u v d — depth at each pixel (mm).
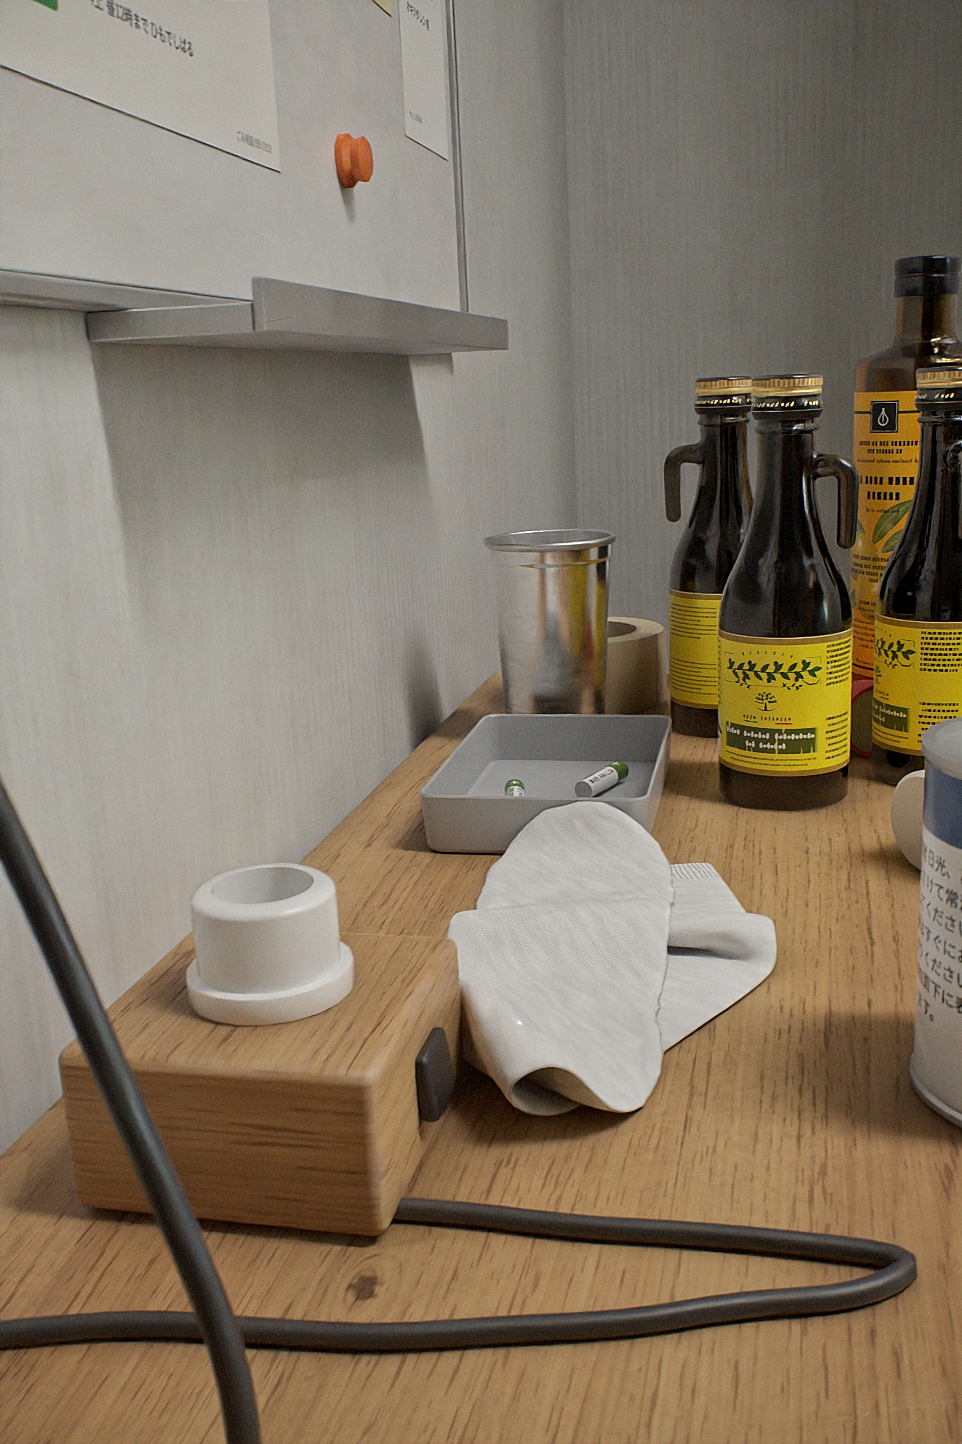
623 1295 326
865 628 848
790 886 580
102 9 447
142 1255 350
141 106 475
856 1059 432
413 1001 376
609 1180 373
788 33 1328
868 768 746
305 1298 330
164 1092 350
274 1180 350
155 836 519
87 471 466
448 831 636
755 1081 422
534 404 1249
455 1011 415
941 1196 359
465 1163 385
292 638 658
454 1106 415
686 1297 324
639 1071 425
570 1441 282
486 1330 309
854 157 1343
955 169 1326
